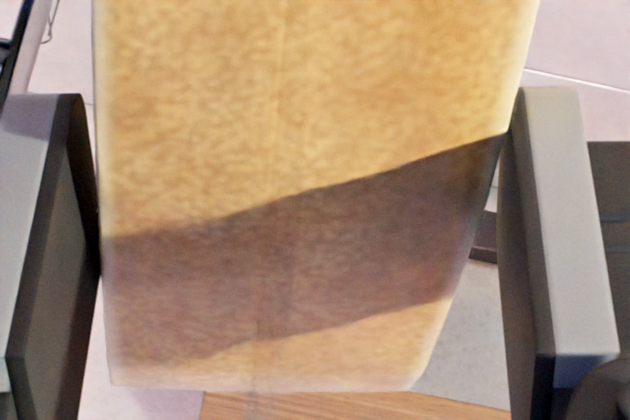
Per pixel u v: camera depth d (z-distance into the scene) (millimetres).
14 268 141
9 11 1919
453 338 1993
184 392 1919
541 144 151
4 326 136
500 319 2013
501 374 1979
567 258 140
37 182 149
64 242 152
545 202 145
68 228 154
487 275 2038
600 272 139
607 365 130
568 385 135
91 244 167
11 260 142
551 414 136
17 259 142
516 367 150
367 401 1650
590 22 1764
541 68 1851
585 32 1781
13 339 135
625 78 1841
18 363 134
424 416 1652
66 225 153
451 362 1978
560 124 153
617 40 1783
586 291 137
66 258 153
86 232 164
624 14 1742
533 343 134
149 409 1904
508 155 156
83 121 163
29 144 154
